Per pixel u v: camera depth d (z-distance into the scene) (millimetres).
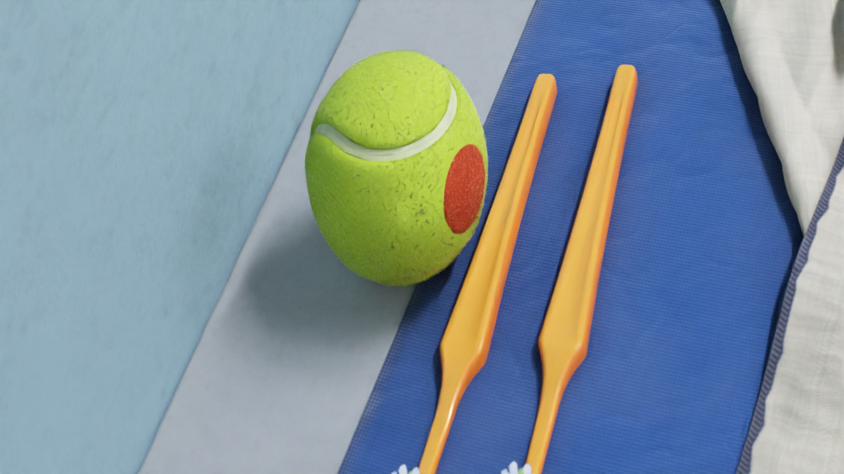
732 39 518
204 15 465
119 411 423
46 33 381
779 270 438
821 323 410
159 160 441
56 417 390
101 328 412
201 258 469
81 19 397
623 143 488
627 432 407
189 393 449
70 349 397
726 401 407
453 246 440
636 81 508
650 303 439
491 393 426
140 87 429
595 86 514
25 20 371
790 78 488
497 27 551
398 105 428
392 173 421
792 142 463
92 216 406
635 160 484
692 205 464
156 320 442
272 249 489
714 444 398
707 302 435
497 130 508
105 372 415
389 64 441
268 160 514
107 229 414
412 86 434
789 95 481
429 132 428
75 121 396
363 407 433
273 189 510
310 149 441
